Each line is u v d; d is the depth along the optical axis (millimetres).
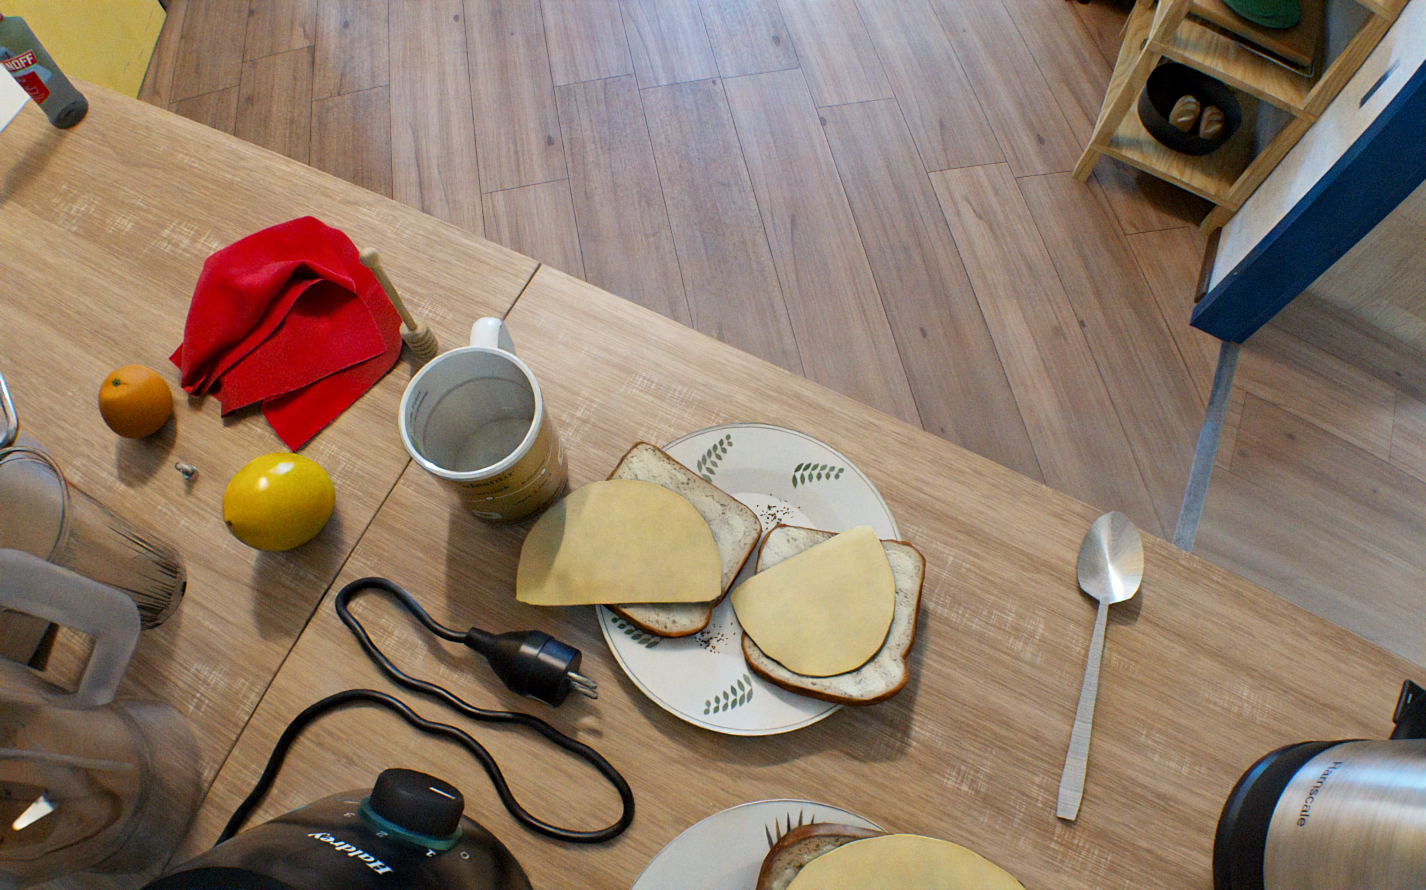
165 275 575
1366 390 1458
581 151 1646
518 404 502
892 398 1445
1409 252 1325
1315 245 1198
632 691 470
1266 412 1439
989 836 441
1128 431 1424
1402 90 932
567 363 546
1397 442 1419
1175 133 1481
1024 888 397
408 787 375
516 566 496
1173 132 1482
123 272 577
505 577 494
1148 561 497
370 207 594
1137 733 460
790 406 535
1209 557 1340
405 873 327
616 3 1808
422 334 525
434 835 368
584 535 463
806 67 1732
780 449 508
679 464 488
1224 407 1441
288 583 492
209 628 481
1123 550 492
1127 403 1443
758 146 1650
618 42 1760
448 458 499
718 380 542
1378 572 1328
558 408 534
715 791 451
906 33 1775
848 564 465
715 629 476
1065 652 477
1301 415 1437
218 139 623
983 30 1783
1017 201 1604
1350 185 1074
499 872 392
